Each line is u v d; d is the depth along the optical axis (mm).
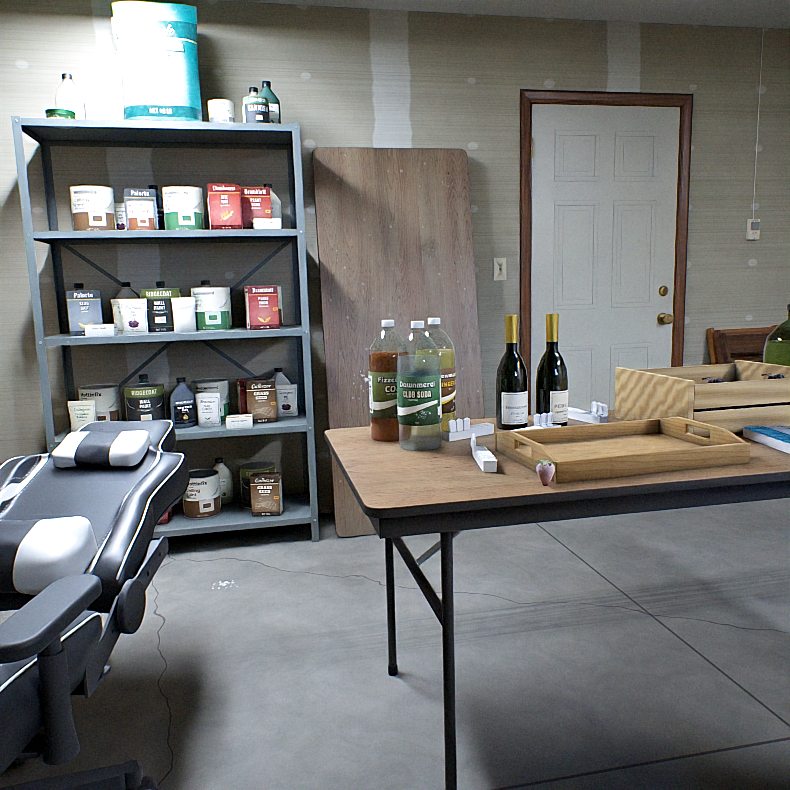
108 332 2871
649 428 1766
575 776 1611
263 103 2910
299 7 3191
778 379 1757
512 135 3479
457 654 2154
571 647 2177
